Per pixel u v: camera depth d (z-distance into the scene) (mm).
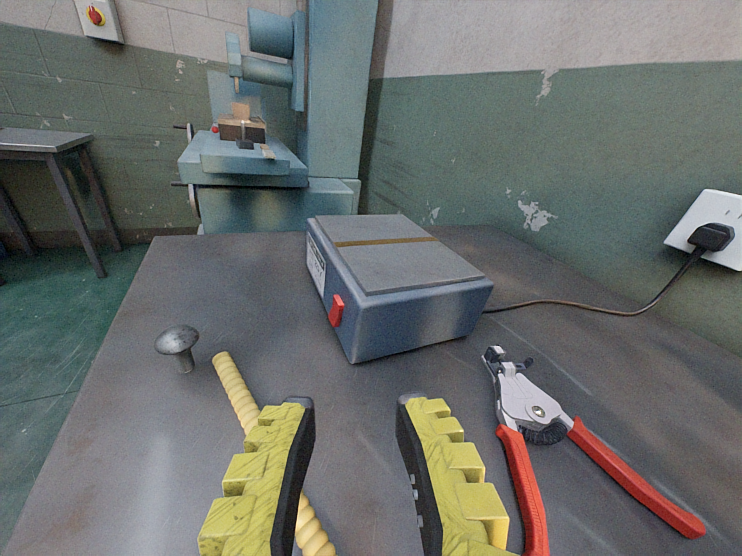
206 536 63
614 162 488
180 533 152
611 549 172
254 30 980
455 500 71
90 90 1491
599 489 202
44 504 154
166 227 1999
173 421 202
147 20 1440
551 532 176
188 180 864
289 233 510
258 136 978
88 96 1500
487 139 730
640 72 444
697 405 285
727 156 372
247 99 1354
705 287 403
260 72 1068
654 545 177
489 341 328
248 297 336
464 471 80
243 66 1038
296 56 1033
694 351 367
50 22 1318
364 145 1425
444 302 266
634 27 445
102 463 174
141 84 1559
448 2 805
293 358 267
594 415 258
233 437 199
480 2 706
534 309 402
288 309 328
